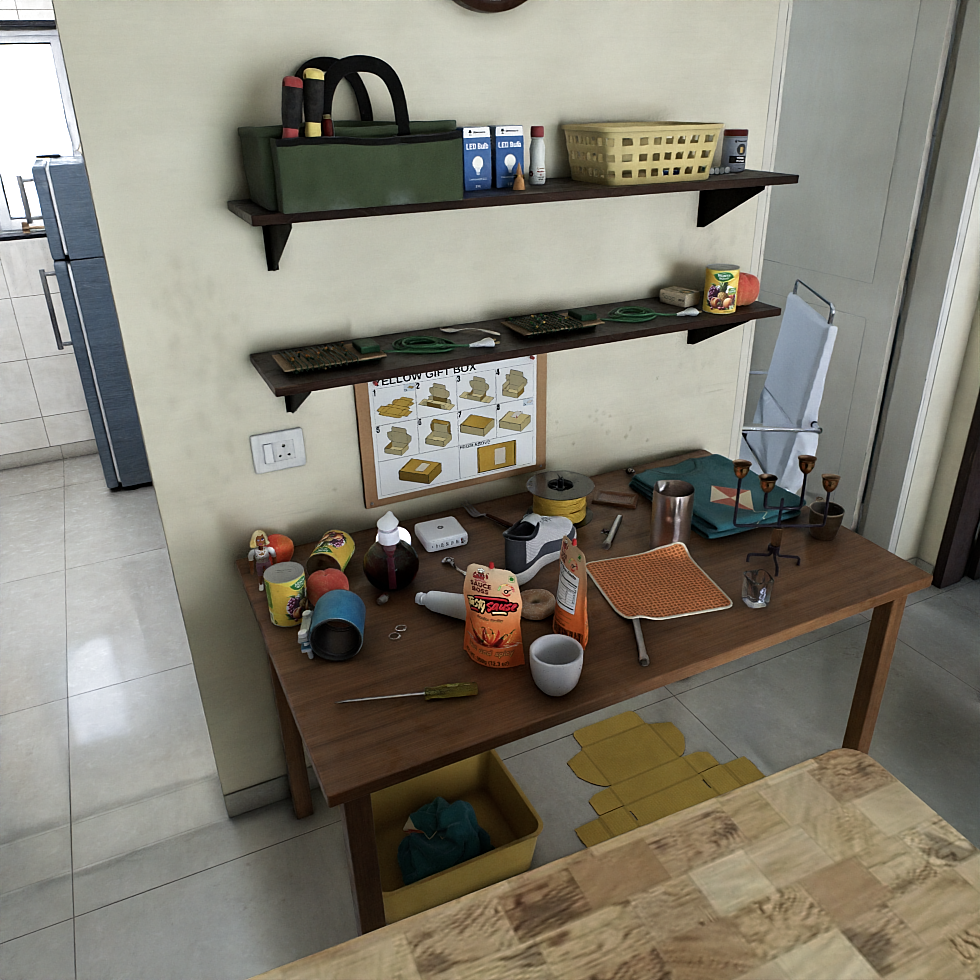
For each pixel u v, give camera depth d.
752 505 1.920
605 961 0.802
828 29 2.668
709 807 0.974
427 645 1.513
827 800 0.979
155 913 1.841
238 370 1.662
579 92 1.753
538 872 0.897
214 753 1.997
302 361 1.538
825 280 2.909
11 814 2.101
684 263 2.050
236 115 1.480
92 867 1.954
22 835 2.040
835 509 1.849
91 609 2.946
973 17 2.273
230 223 1.547
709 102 1.903
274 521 1.828
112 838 2.031
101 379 3.557
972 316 2.641
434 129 1.427
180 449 1.672
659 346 2.117
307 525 1.868
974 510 2.874
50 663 2.667
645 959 0.803
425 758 1.257
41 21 3.440
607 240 1.926
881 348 2.765
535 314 1.908
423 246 1.733
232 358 1.647
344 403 1.793
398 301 1.756
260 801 2.109
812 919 0.838
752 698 2.467
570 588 1.467
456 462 1.966
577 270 1.922
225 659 1.909
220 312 1.602
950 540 2.895
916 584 1.679
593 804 2.108
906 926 0.828
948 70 2.384
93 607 2.958
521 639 1.433
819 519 1.807
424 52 1.581
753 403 3.363
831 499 3.104
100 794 2.161
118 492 3.812
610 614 1.592
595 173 1.804
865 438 2.905
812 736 2.317
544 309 1.923
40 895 1.884
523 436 2.023
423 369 1.581
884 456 2.874
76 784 2.193
